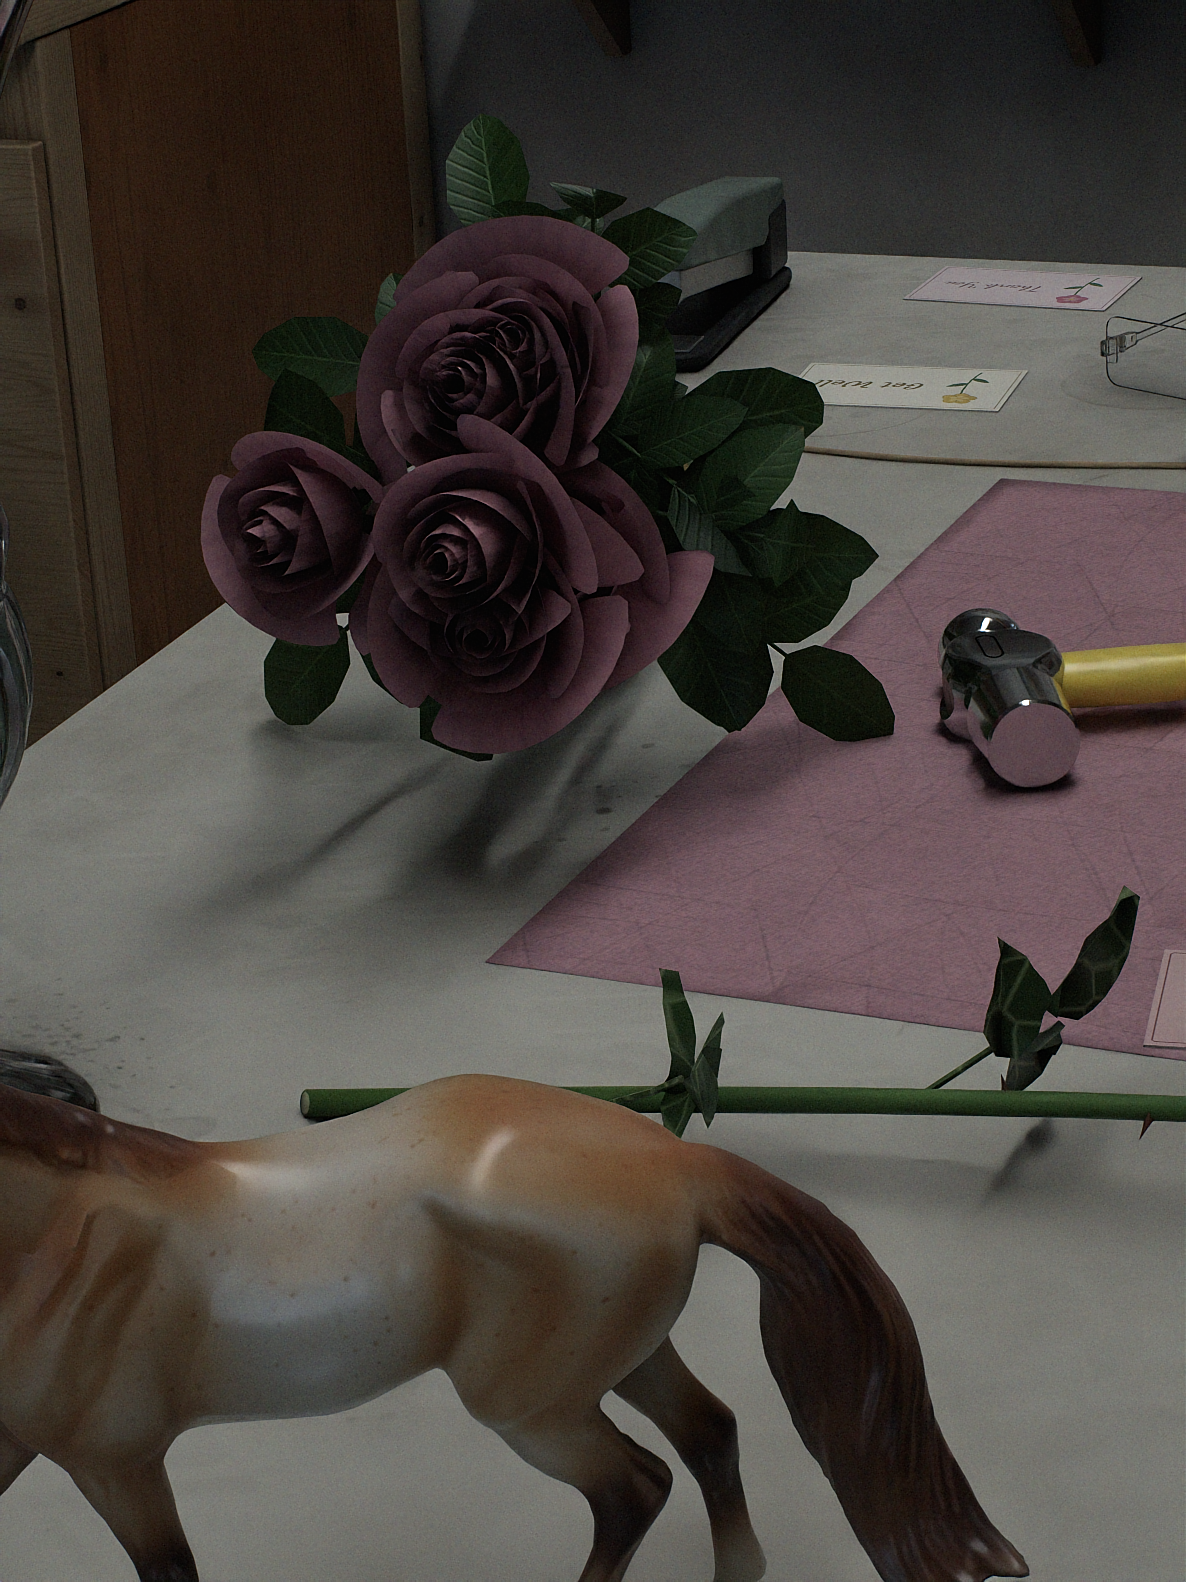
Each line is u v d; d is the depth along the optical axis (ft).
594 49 9.428
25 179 7.775
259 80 8.694
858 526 4.327
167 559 8.476
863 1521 2.152
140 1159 2.039
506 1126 2.061
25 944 3.346
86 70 7.926
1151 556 4.170
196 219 8.460
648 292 3.500
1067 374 4.867
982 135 9.146
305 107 8.936
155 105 8.228
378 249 9.402
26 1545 2.446
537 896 3.385
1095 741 3.662
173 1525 2.120
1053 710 3.516
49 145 7.804
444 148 9.681
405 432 3.305
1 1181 2.014
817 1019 3.117
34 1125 2.019
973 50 9.074
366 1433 2.552
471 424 3.214
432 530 3.250
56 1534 2.456
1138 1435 2.498
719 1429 2.237
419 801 3.612
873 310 5.216
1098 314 5.134
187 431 8.512
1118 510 4.328
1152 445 4.559
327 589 3.363
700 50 9.327
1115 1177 2.834
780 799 3.566
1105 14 8.924
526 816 3.563
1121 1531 2.394
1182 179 9.007
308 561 3.305
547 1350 2.066
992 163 9.164
